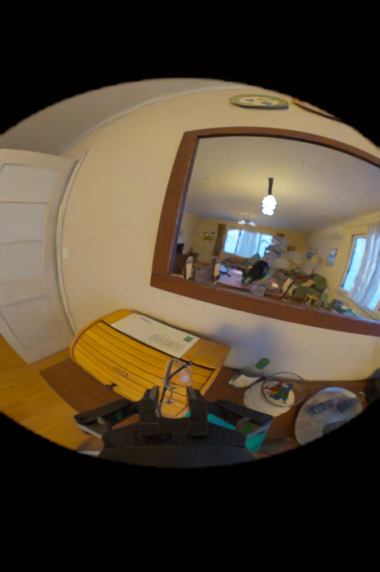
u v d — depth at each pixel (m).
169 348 0.342
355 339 0.217
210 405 0.074
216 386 0.335
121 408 0.059
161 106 0.234
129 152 0.417
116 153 0.449
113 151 0.455
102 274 0.628
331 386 0.200
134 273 0.532
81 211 0.629
